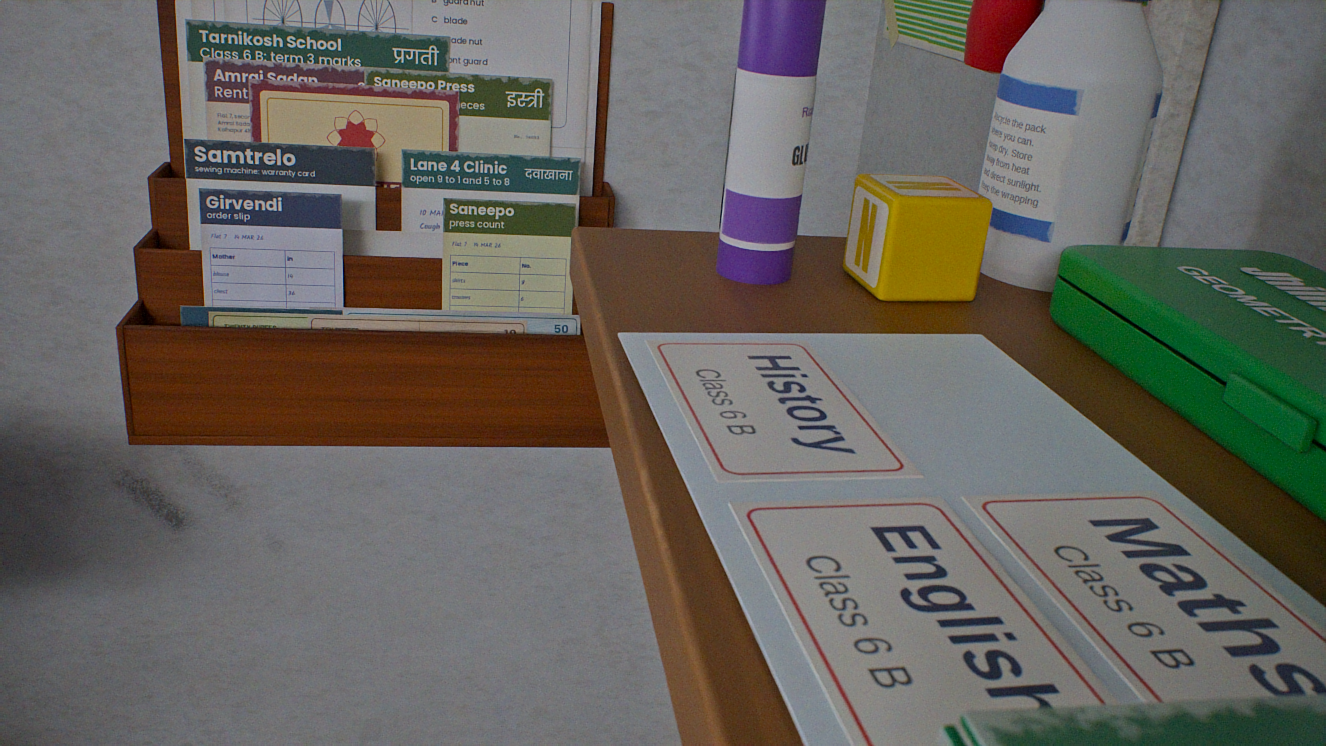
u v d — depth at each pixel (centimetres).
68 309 71.2
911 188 31.6
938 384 25.8
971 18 46.0
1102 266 28.8
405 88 67.1
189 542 78.6
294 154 65.4
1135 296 27.0
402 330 64.9
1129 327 27.2
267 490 78.0
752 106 30.6
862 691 15.2
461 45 67.4
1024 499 20.8
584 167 71.0
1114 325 27.8
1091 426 24.3
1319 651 17.0
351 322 64.3
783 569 17.9
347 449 77.7
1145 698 15.6
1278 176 36.0
